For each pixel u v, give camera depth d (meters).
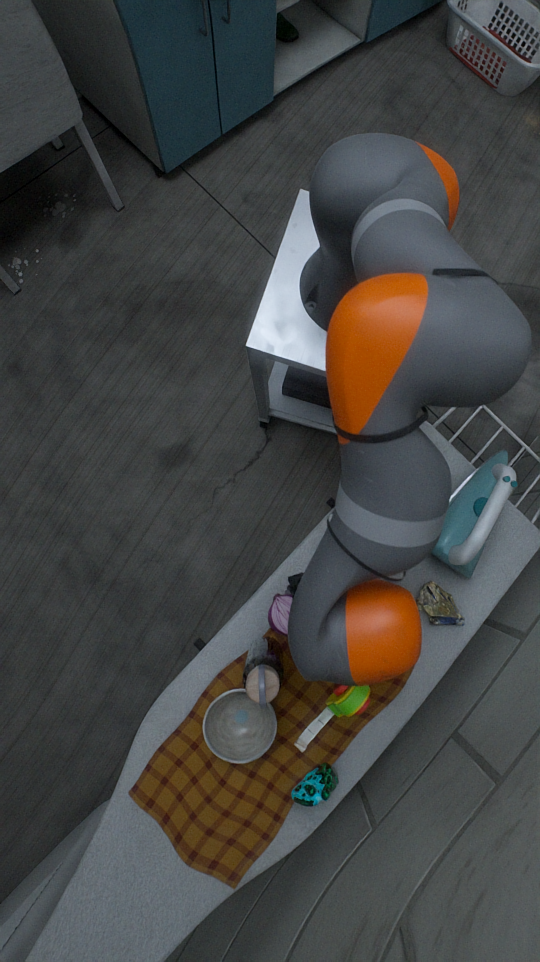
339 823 1.004
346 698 0.899
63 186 1.940
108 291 1.893
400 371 0.494
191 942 1.152
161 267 1.954
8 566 1.630
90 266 1.898
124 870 0.828
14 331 1.791
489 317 0.508
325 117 2.246
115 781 1.561
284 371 1.741
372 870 0.802
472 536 0.931
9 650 1.578
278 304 1.153
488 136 2.405
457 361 0.497
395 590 0.664
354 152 0.772
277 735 0.920
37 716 1.555
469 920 0.599
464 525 0.997
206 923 1.144
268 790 0.895
